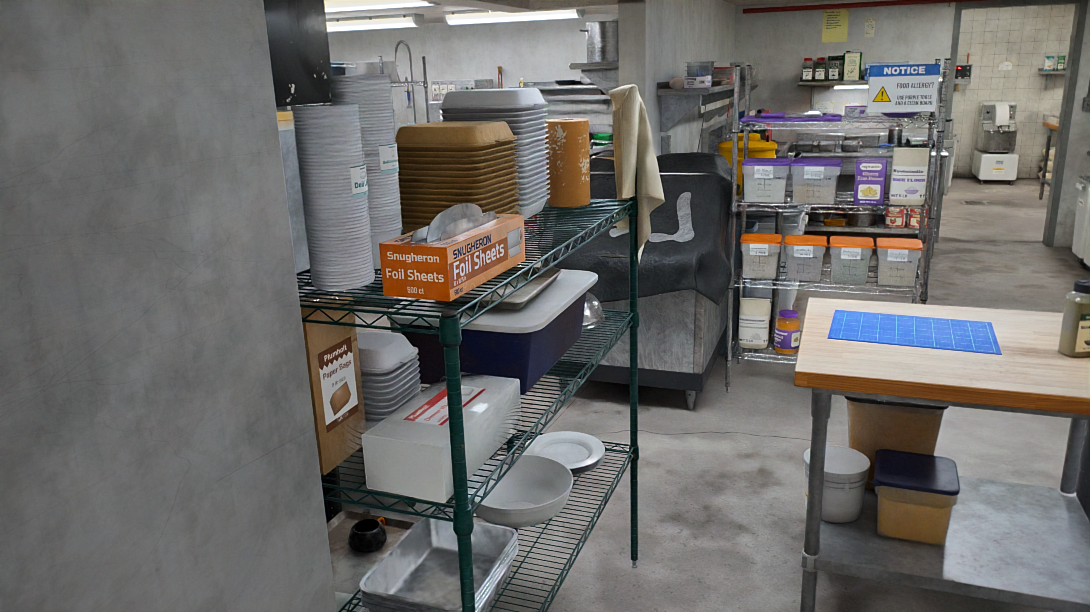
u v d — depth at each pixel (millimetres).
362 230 1467
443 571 1892
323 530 1233
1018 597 2111
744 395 4072
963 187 10394
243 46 1004
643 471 3337
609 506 3078
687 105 4675
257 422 1075
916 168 3585
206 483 993
